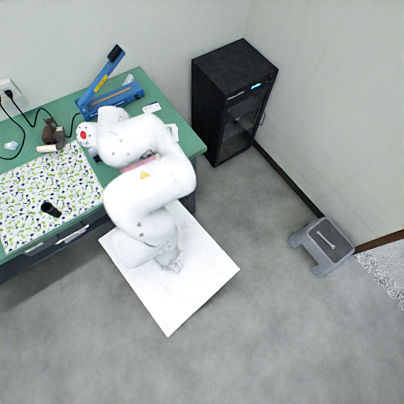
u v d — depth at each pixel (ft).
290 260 5.780
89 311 5.186
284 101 5.201
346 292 5.525
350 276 5.674
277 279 5.592
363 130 4.052
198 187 6.491
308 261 5.784
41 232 3.020
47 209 2.970
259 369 4.865
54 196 3.224
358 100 3.870
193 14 4.187
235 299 5.387
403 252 5.955
